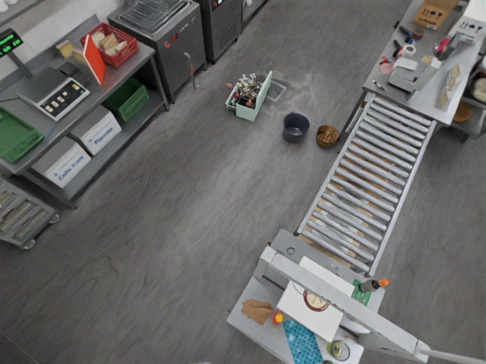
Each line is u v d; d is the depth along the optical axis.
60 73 2.364
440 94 2.557
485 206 3.060
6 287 2.559
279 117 3.482
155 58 2.938
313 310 1.686
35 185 2.991
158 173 3.099
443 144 3.393
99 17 2.841
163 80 3.198
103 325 2.450
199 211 2.927
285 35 4.137
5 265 2.638
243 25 4.202
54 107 2.273
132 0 2.927
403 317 2.558
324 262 1.938
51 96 2.285
